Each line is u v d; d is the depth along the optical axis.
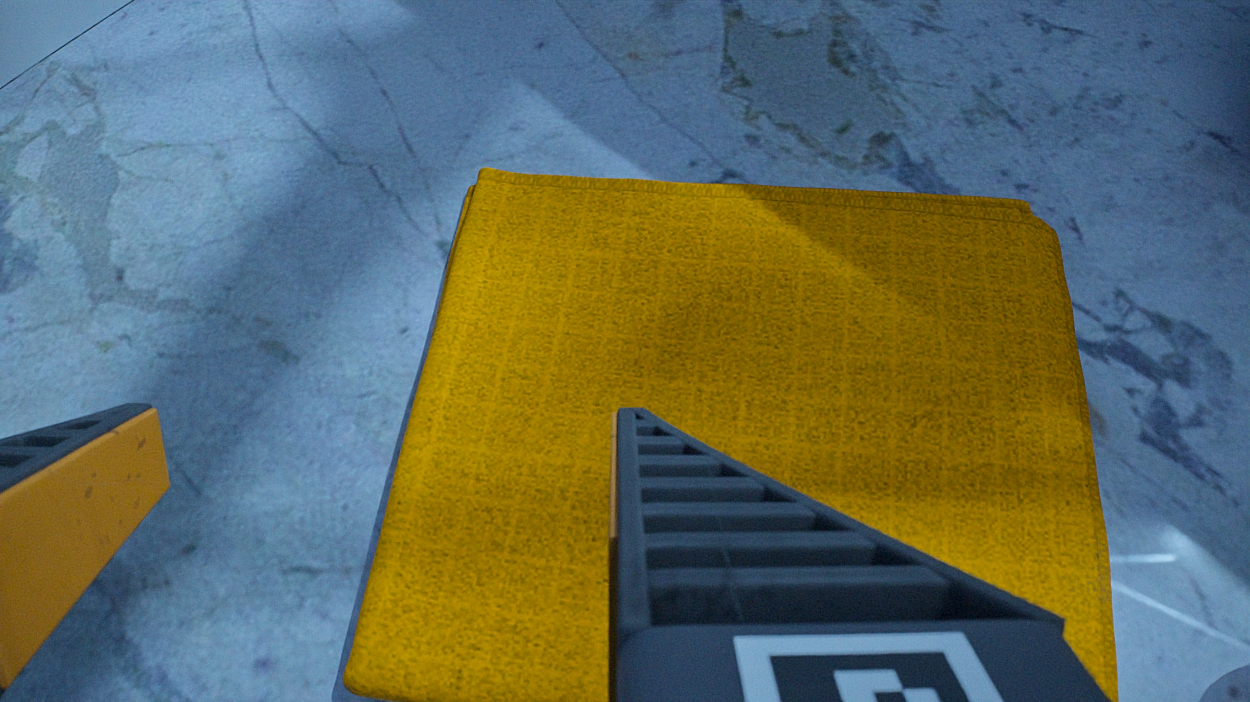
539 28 0.465
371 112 0.441
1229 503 0.315
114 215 0.419
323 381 0.365
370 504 0.336
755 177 0.405
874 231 0.368
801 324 0.348
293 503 0.338
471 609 0.300
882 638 0.068
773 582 0.079
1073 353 0.339
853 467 0.320
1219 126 0.407
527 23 0.468
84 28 0.492
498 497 0.319
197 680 0.306
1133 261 0.371
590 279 0.366
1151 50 0.435
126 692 0.304
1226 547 0.307
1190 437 0.329
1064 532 0.301
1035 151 0.404
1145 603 0.299
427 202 0.409
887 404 0.330
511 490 0.320
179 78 0.466
